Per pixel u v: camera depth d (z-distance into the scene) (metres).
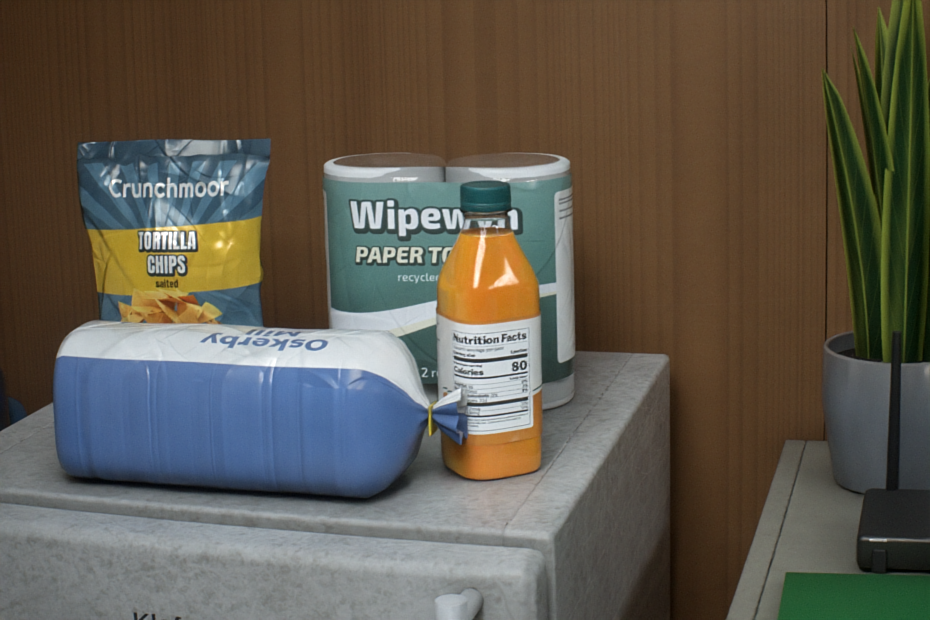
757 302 1.792
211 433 1.331
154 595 1.271
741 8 1.753
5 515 1.311
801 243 1.772
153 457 1.344
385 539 1.260
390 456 1.319
